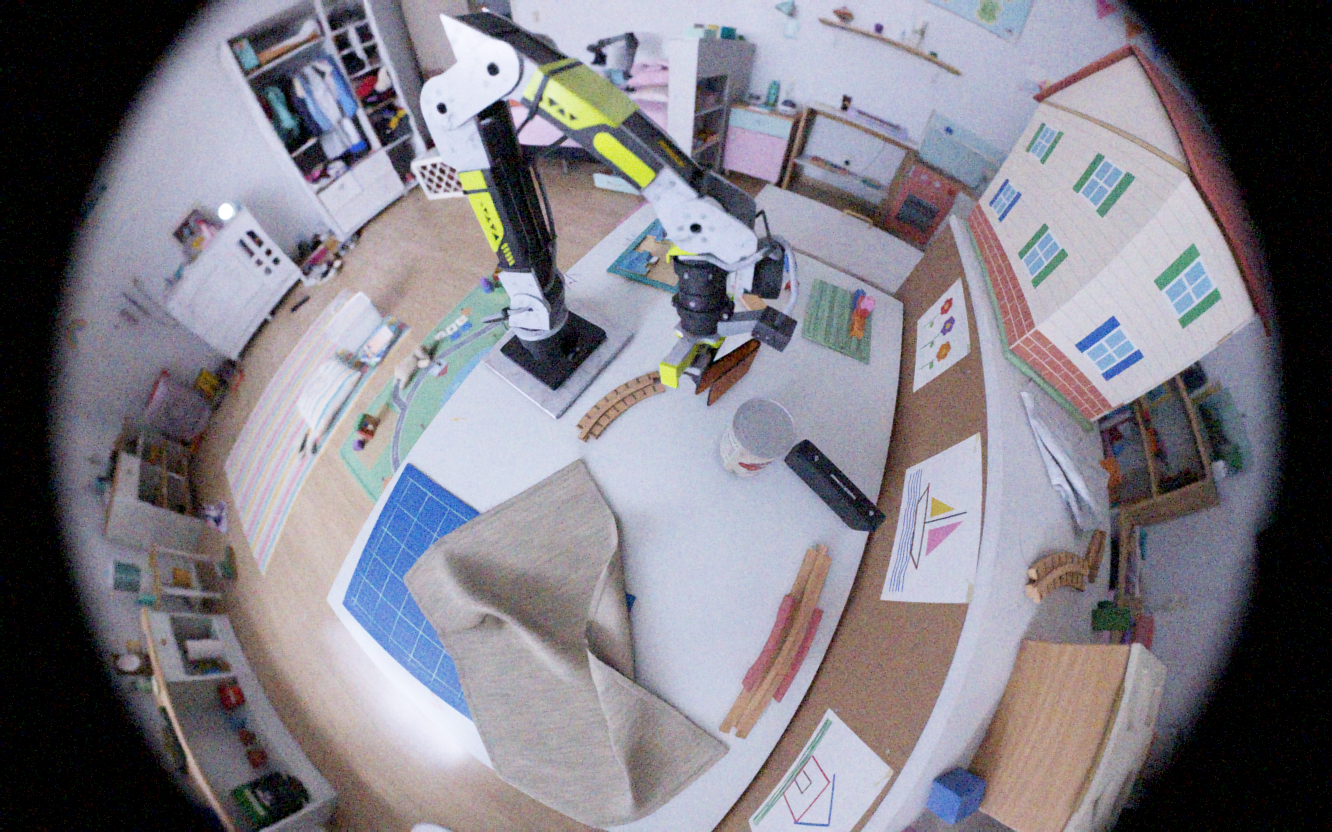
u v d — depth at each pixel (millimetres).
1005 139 879
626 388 489
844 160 1710
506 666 307
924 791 93
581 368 499
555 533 394
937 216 1440
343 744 428
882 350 554
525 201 276
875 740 171
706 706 301
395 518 385
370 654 283
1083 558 159
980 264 384
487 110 170
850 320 577
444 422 463
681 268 298
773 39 1166
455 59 1597
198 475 774
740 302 591
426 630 317
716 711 298
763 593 369
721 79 1313
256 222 923
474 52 108
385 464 978
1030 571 170
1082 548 172
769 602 364
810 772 200
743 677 319
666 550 393
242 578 621
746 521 412
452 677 292
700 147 1531
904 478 401
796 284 275
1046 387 264
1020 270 272
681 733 281
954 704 131
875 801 111
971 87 772
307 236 1565
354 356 1206
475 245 1572
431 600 335
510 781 224
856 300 580
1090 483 189
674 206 227
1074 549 173
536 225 307
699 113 1292
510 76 130
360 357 1179
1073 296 171
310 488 899
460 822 387
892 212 1618
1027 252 257
